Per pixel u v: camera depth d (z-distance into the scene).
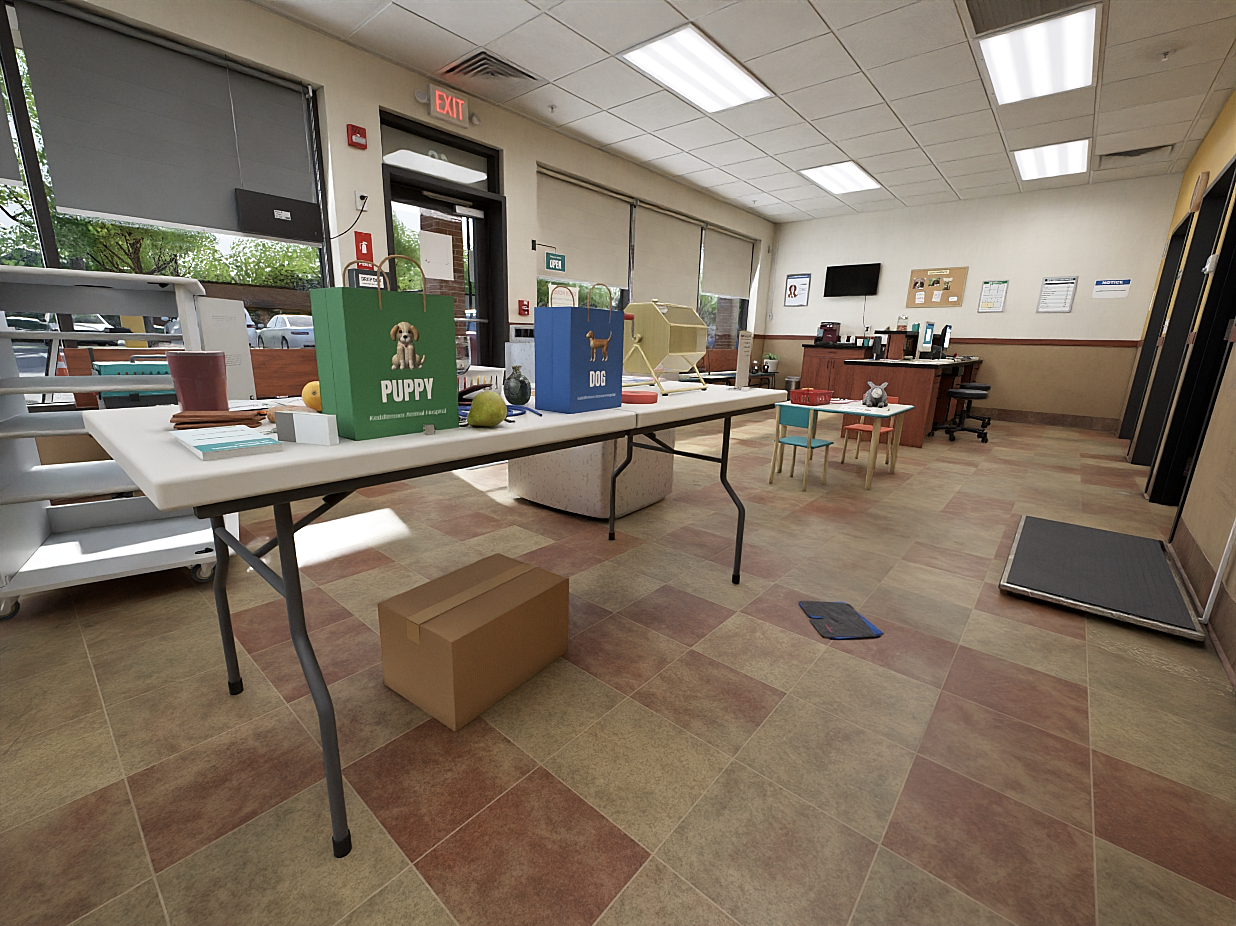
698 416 1.498
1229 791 1.124
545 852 0.953
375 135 3.648
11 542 1.705
